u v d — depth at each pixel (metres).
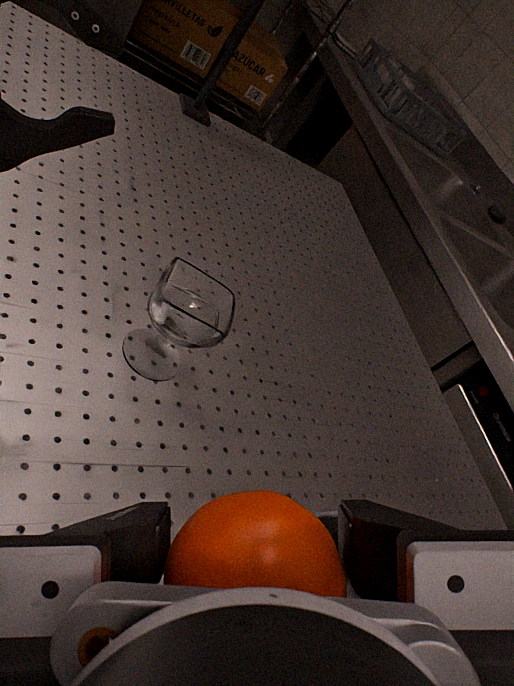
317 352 0.750
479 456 1.035
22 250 0.527
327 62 1.704
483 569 0.084
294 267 0.861
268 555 0.127
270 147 1.116
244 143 1.041
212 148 0.938
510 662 0.075
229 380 0.600
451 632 0.082
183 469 0.488
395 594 0.127
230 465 0.526
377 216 1.371
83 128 0.294
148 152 0.792
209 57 1.660
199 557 0.130
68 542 0.088
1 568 0.082
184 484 0.479
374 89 1.677
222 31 1.603
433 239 1.193
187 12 1.534
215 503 0.143
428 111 1.637
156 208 0.717
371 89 1.689
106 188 0.674
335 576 0.134
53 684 0.074
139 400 0.505
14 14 0.790
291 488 0.559
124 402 0.492
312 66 2.113
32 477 0.400
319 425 0.653
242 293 0.722
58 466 0.421
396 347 0.917
